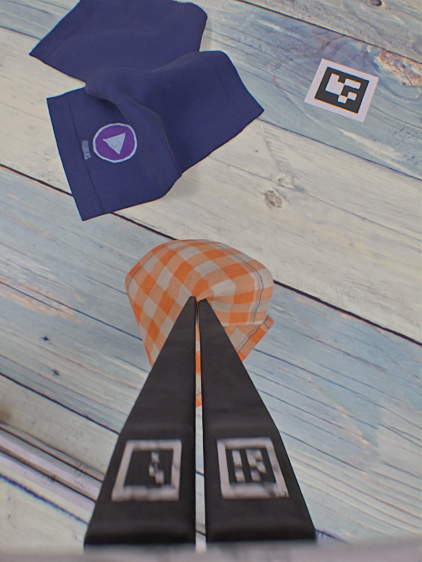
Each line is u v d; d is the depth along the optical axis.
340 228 0.283
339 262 0.275
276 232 0.281
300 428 0.241
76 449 0.238
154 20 0.341
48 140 0.306
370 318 0.262
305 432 0.241
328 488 0.231
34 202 0.289
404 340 0.258
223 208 0.287
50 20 0.345
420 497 0.229
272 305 0.265
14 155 0.301
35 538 0.223
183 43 0.319
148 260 0.240
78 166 0.295
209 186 0.293
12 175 0.296
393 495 0.230
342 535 0.223
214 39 0.337
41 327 0.261
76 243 0.279
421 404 0.245
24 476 0.215
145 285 0.229
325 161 0.300
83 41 0.330
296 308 0.265
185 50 0.316
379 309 0.264
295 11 0.348
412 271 0.273
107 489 0.050
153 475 0.052
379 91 0.320
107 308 0.265
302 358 0.254
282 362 0.254
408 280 0.271
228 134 0.304
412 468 0.234
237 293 0.180
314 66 0.328
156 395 0.077
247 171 0.297
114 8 0.344
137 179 0.292
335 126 0.310
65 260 0.275
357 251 0.277
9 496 0.230
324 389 0.248
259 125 0.310
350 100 0.317
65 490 0.213
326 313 0.263
